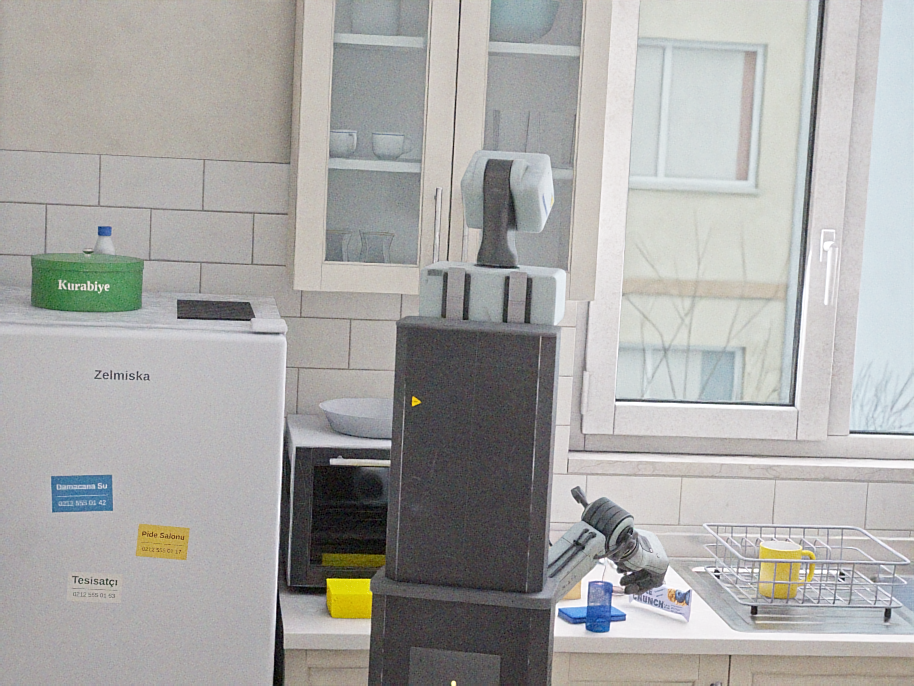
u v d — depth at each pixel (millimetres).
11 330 3052
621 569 3227
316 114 3385
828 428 4013
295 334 3754
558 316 2715
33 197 3653
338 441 3446
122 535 3116
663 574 3172
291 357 3759
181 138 3675
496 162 2725
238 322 3232
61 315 3202
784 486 3928
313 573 3424
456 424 2597
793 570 3495
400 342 2609
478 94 3419
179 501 3121
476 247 3459
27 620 3114
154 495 3115
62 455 3086
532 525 2598
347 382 3780
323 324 3758
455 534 2615
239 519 3138
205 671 3164
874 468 3948
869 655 3337
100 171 3665
